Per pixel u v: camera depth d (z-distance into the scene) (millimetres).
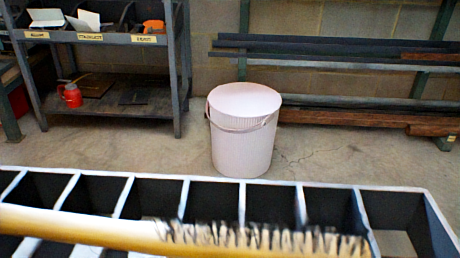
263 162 1543
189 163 1646
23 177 342
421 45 1816
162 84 1986
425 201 331
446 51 1742
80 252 1221
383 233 364
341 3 1852
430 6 1832
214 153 1573
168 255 258
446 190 1517
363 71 2056
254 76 2119
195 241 255
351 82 2101
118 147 1744
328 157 1702
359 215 314
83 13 1575
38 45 2096
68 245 327
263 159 1529
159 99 1876
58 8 1765
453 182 1562
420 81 2012
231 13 1917
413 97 2071
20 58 1613
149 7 1733
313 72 2084
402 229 366
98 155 1687
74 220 272
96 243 265
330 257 239
